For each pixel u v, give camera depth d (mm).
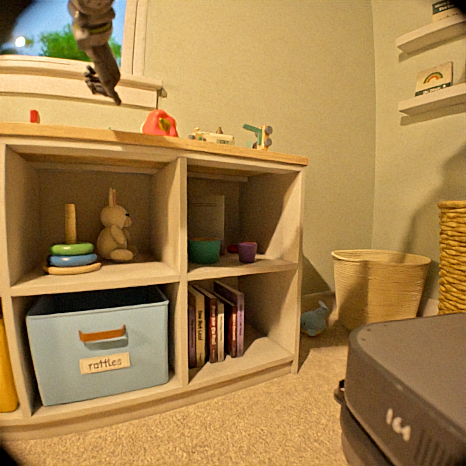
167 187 671
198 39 937
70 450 473
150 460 475
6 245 436
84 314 527
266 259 811
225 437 546
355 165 1383
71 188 775
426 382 333
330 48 1242
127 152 529
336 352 922
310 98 1206
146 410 595
